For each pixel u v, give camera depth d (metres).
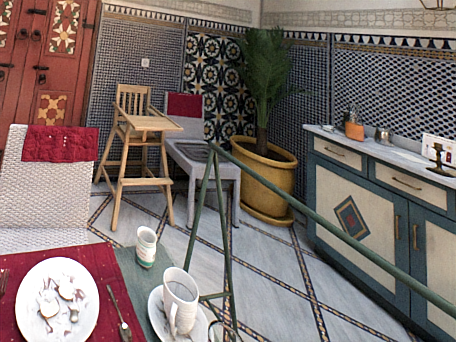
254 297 1.499
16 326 0.568
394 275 0.636
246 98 2.876
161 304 0.645
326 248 1.813
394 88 1.903
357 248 0.704
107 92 2.422
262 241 1.934
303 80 2.485
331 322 1.429
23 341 0.545
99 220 1.887
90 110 2.361
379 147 1.749
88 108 2.358
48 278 0.668
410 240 1.465
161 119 2.081
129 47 2.525
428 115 1.737
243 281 1.587
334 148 1.852
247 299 1.481
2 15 2.217
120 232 1.807
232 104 2.816
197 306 0.596
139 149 2.467
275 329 1.349
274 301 1.495
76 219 1.266
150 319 0.600
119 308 0.630
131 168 2.429
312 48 2.453
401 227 1.503
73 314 0.588
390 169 1.581
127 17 2.546
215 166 1.215
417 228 1.447
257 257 1.782
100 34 2.450
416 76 1.813
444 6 1.748
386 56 1.969
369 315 1.501
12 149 1.242
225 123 2.770
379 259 0.665
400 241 1.499
